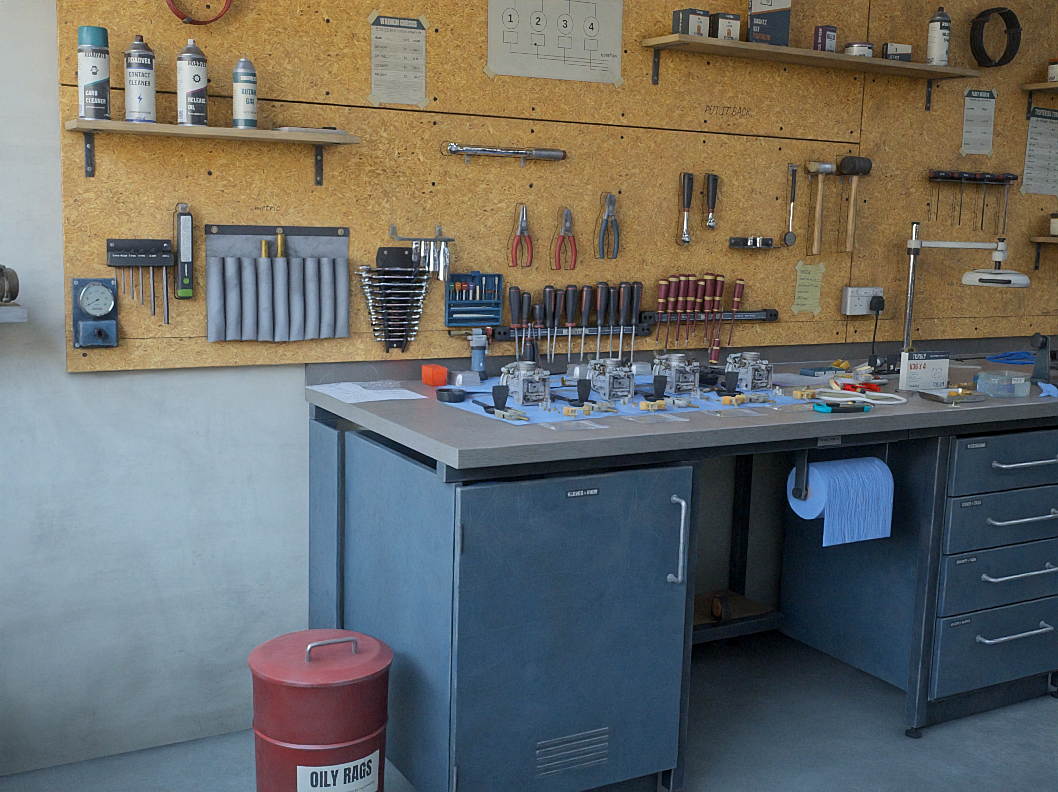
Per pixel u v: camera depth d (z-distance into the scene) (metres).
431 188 3.122
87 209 2.712
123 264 2.738
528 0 3.178
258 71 2.856
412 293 3.112
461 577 2.401
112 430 2.847
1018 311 4.331
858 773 2.987
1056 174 4.320
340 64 2.952
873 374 3.515
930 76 3.859
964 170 4.087
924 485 3.119
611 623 2.606
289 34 2.879
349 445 2.873
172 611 2.984
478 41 3.126
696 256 3.579
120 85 2.708
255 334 2.921
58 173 2.704
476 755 2.482
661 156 3.463
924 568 3.133
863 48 3.616
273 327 2.950
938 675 3.170
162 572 2.957
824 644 3.529
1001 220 4.215
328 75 2.942
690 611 2.741
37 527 2.795
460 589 2.404
